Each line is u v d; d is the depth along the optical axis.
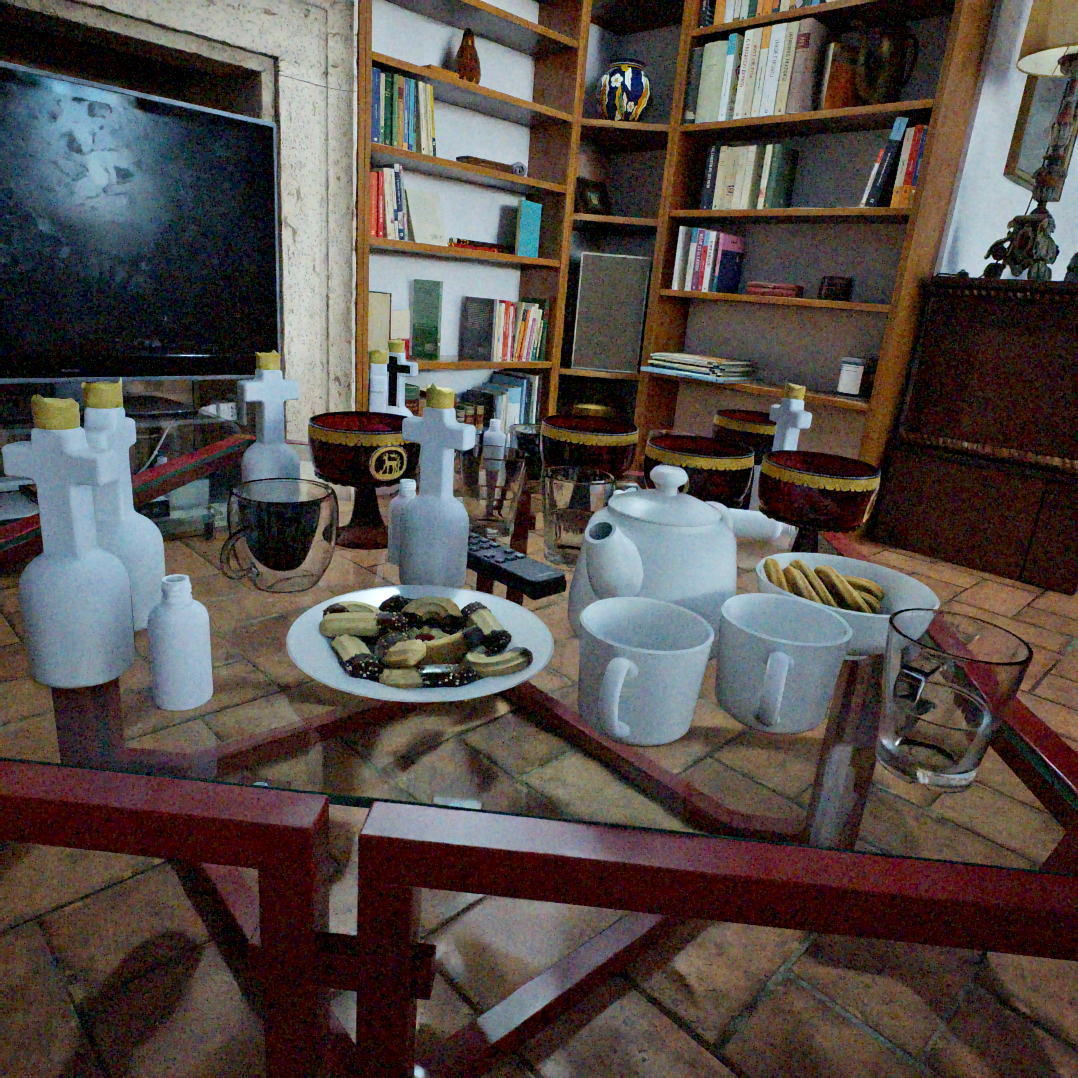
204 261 1.756
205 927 0.780
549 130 2.562
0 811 0.404
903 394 2.278
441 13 2.208
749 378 2.537
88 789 0.411
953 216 2.135
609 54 2.776
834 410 2.451
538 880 0.396
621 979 0.761
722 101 2.352
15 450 0.472
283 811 0.407
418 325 2.459
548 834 0.406
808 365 2.488
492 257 2.411
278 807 0.410
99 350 1.656
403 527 0.693
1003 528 2.086
